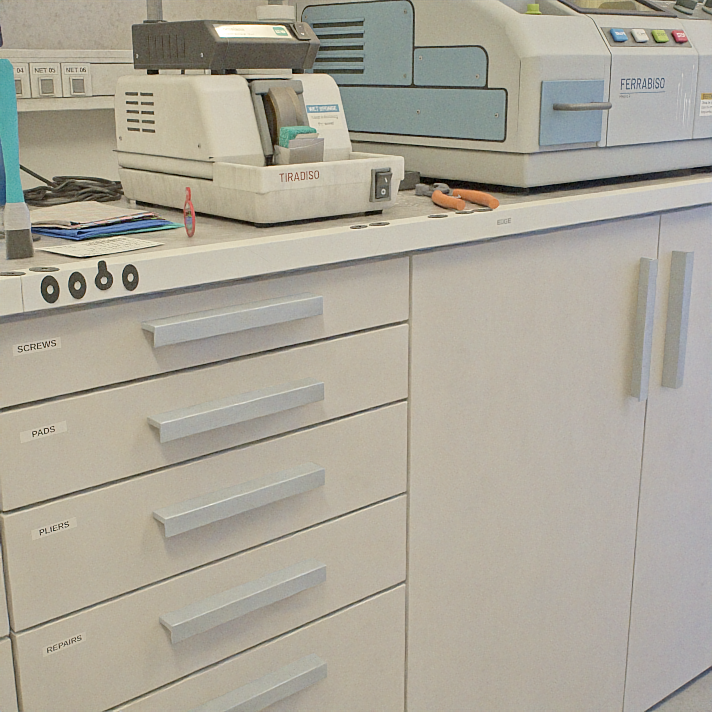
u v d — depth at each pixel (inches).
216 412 40.02
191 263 38.14
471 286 49.63
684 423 65.35
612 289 57.29
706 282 63.65
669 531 66.88
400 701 52.46
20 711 38.53
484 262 49.90
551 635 60.30
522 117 52.36
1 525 36.44
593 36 55.05
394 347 47.06
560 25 53.72
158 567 40.92
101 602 39.78
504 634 57.21
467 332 50.12
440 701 54.64
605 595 63.32
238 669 44.80
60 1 57.18
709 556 71.19
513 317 52.17
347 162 45.18
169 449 40.12
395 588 50.49
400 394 47.94
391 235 44.45
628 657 66.70
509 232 49.45
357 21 60.09
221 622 42.33
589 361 57.25
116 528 39.27
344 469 46.55
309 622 47.43
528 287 52.47
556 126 53.24
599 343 57.52
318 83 48.91
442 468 50.94
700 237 62.15
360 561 48.45
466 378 50.75
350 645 49.17
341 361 45.10
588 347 56.92
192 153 45.97
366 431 46.97
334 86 49.40
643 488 63.70
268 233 42.37
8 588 37.07
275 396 41.79
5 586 37.28
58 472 37.18
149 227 43.07
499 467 53.89
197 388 40.41
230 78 46.00
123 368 38.07
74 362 36.72
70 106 55.98
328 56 62.47
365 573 48.84
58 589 38.16
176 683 42.80
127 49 60.35
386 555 49.55
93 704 40.21
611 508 61.77
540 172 53.76
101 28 59.05
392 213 47.89
